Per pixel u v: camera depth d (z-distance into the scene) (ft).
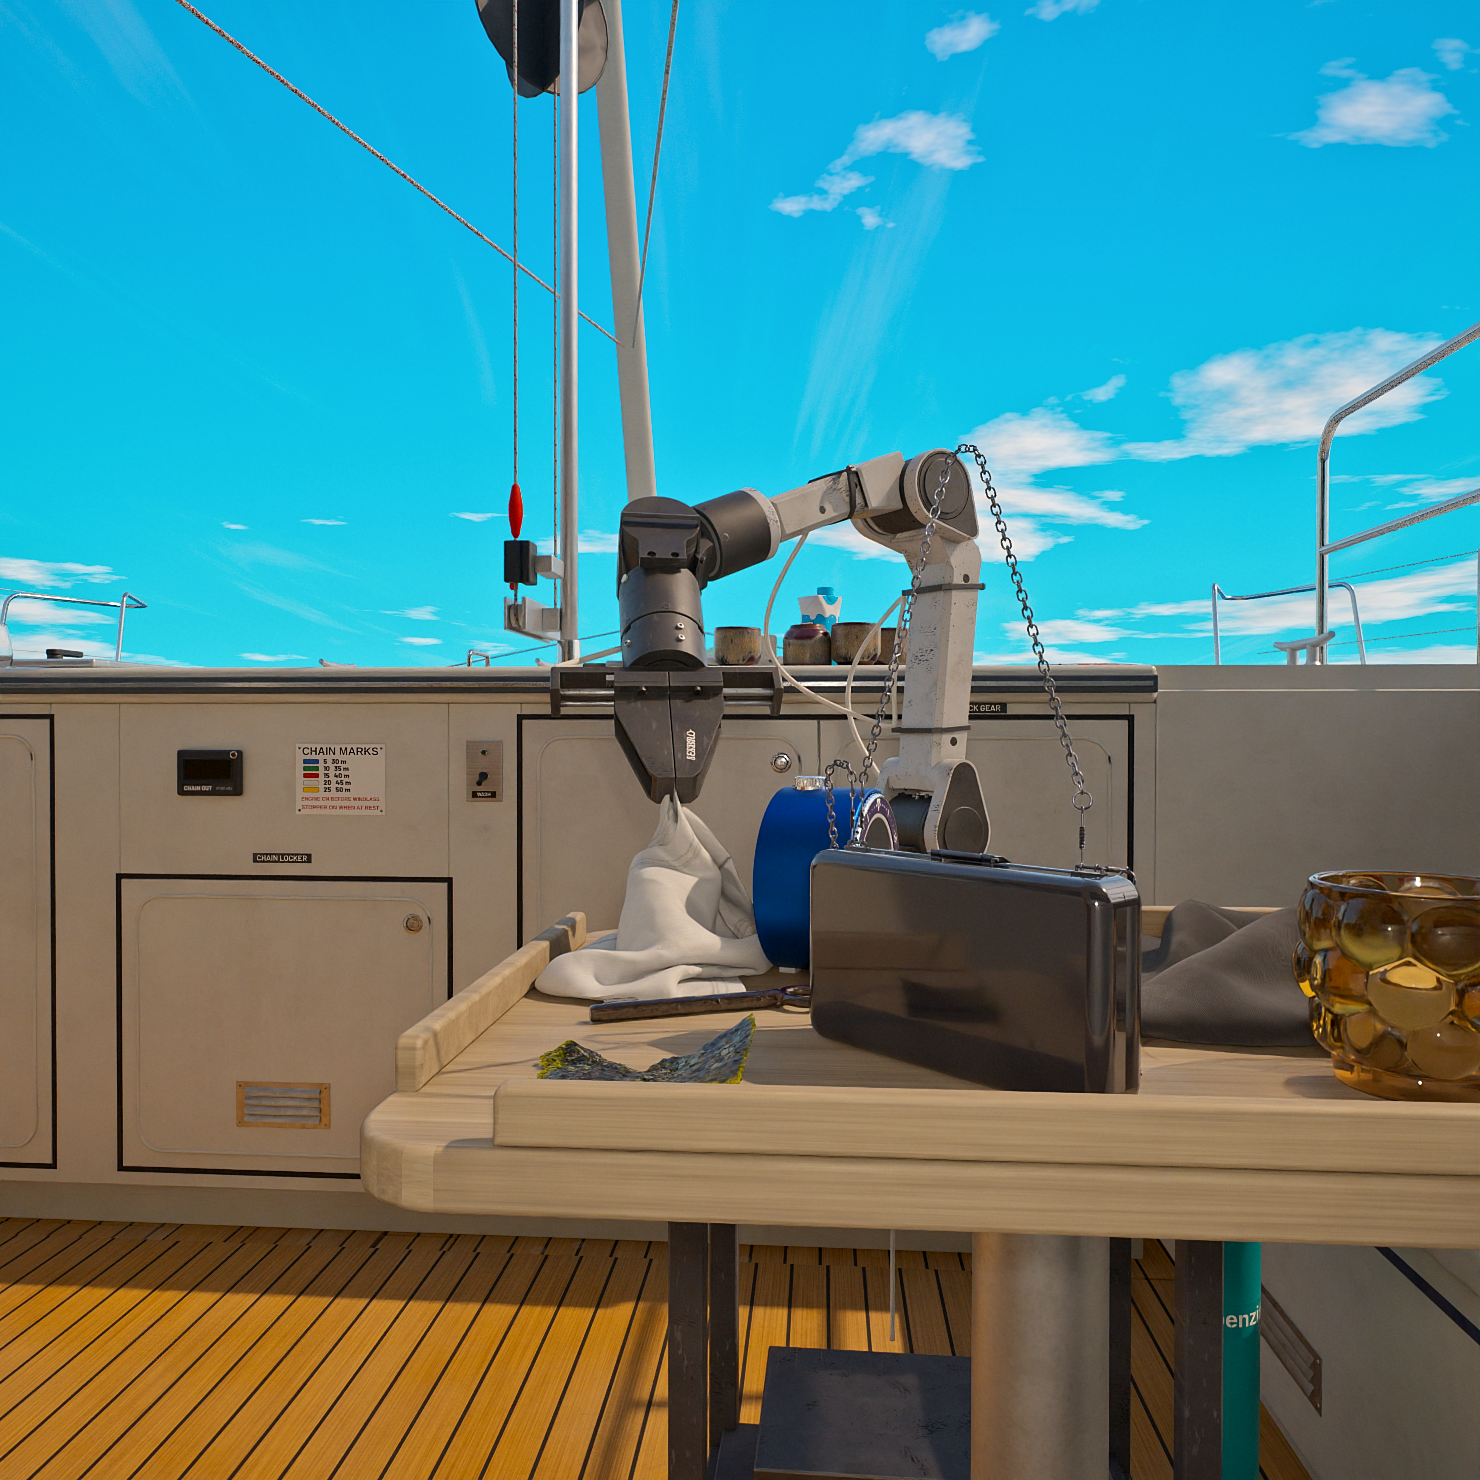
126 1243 6.022
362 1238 6.122
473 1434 4.394
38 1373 4.805
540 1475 4.153
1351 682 5.652
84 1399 4.619
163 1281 5.608
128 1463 4.217
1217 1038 1.686
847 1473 2.926
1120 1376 3.515
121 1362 4.890
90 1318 5.255
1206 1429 2.662
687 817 2.239
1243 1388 3.284
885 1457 2.991
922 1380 3.345
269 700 6.016
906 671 3.212
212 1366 4.860
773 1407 3.211
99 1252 5.918
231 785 6.028
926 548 3.137
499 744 5.943
